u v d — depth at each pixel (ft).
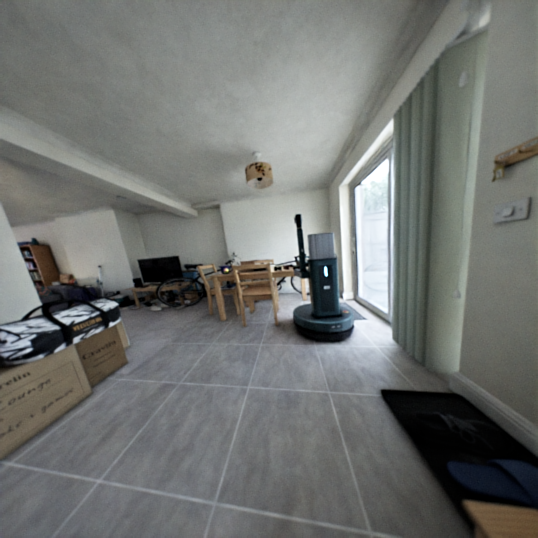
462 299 2.596
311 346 4.188
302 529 1.444
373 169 5.045
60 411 2.742
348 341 4.281
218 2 2.151
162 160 5.394
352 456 1.920
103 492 1.781
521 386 1.856
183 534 1.467
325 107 3.870
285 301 8.225
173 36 2.443
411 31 2.575
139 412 2.708
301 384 3.017
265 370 3.454
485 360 2.187
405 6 2.322
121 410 2.772
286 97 3.544
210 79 3.069
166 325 6.329
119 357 3.920
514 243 1.785
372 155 4.836
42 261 12.006
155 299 10.381
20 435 2.331
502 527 0.754
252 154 5.396
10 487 1.884
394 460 1.855
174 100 3.415
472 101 1.966
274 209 9.155
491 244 1.987
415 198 2.917
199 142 4.699
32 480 1.932
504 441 1.837
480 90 2.090
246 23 2.366
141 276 11.250
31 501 1.755
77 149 4.519
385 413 2.380
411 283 3.211
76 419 2.671
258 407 2.630
